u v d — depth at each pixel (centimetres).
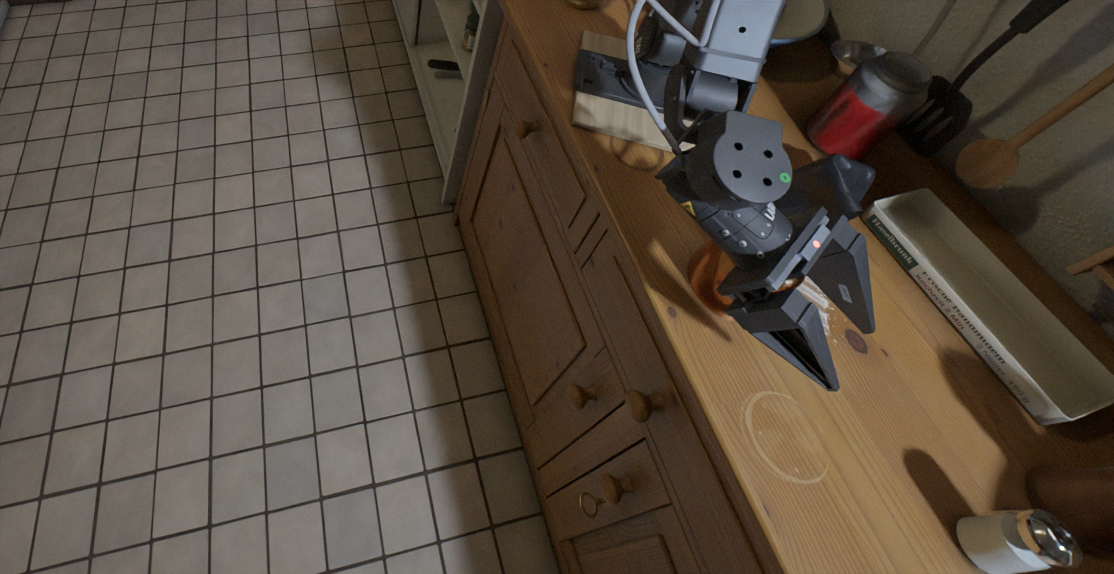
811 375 50.8
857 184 68.6
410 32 183.9
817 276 54.7
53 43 197.6
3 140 170.1
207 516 113.2
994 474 53.5
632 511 77.5
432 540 112.1
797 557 48.8
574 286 87.8
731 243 52.6
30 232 151.2
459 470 120.0
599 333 81.5
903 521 50.8
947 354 60.7
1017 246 69.6
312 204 160.3
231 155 170.0
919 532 50.3
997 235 70.5
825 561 48.7
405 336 137.6
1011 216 70.9
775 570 49.3
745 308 51.3
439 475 119.3
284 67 194.5
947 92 71.7
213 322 138.0
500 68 108.9
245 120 178.9
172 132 174.6
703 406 56.6
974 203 73.5
